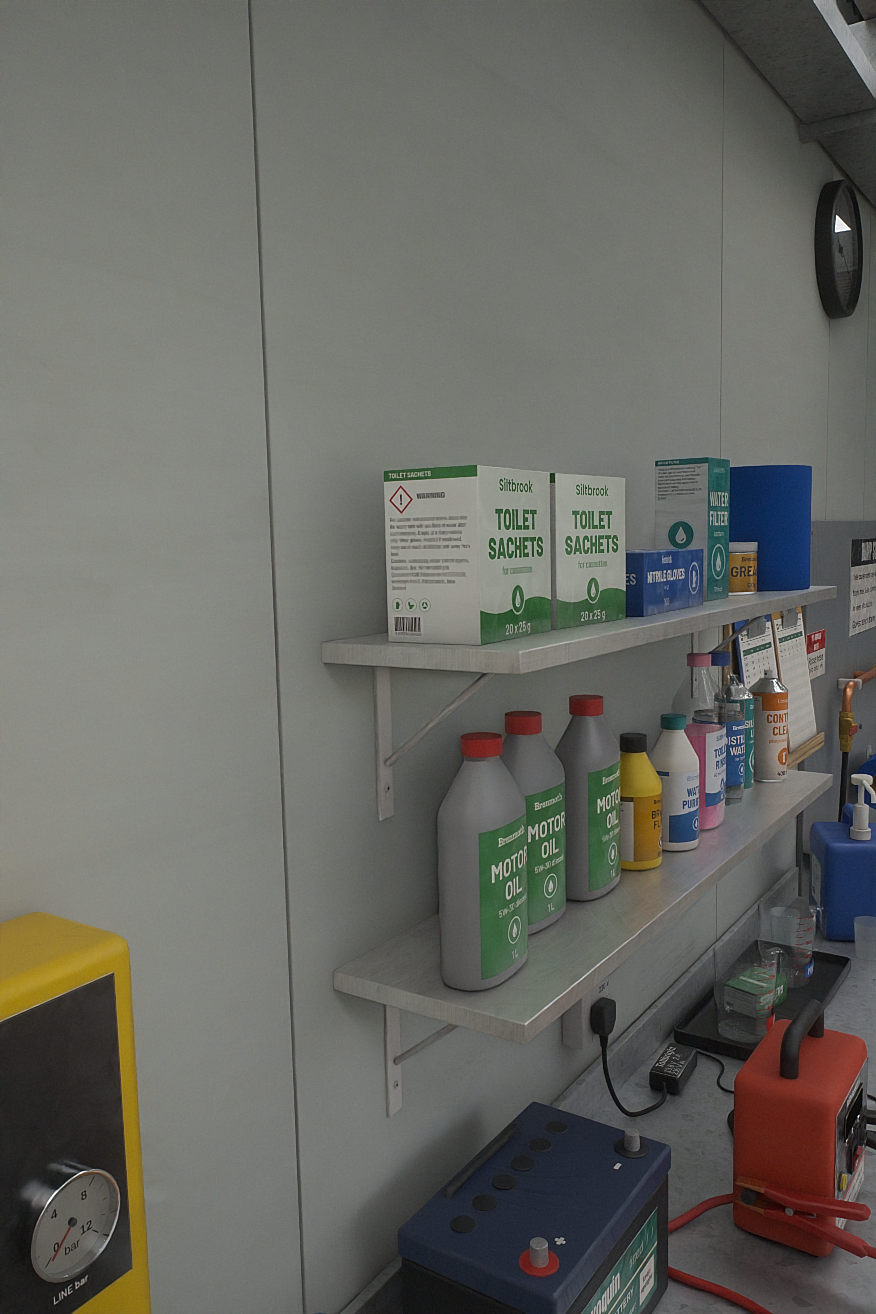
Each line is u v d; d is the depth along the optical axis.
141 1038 0.831
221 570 0.880
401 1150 1.145
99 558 0.776
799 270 2.267
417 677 1.129
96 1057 0.665
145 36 0.789
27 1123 0.625
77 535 0.759
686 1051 1.651
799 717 2.238
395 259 1.061
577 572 1.089
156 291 0.809
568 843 1.198
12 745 0.723
